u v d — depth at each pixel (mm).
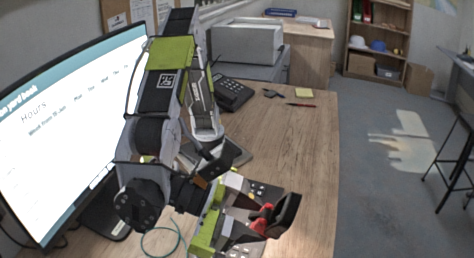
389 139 2099
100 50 510
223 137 782
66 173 466
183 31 439
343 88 2999
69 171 475
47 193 415
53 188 432
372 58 3021
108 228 586
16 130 334
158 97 377
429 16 2556
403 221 1351
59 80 417
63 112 442
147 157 399
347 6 2973
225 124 997
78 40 684
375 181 1688
